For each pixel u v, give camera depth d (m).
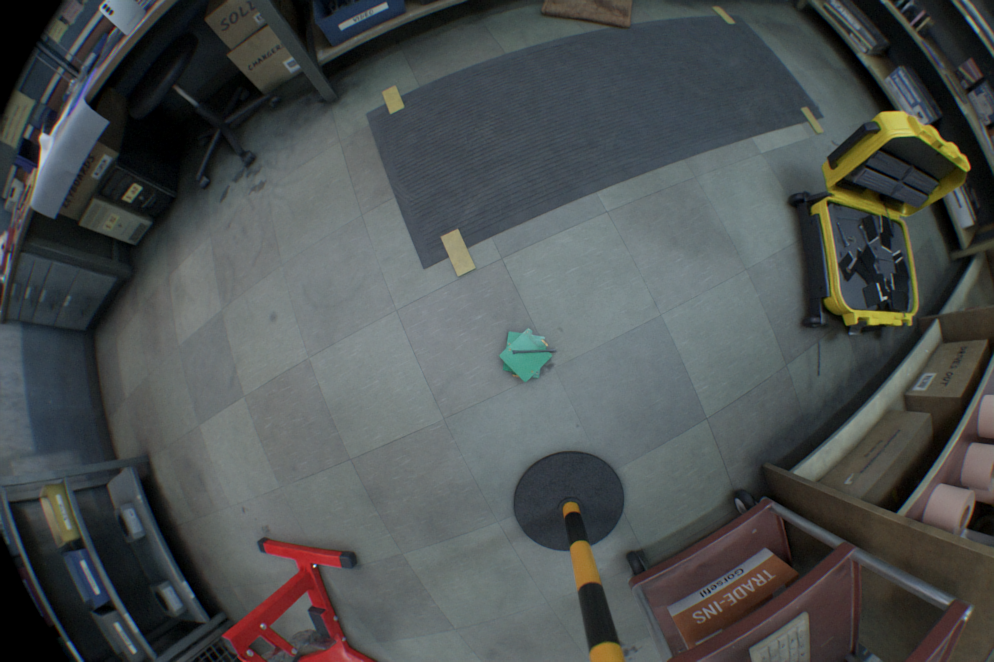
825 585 0.413
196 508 0.855
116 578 0.486
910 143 0.515
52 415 0.490
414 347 0.916
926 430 0.588
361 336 0.919
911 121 0.443
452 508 0.876
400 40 1.021
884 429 0.721
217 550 0.840
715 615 0.588
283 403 0.900
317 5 0.777
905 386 0.782
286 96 1.005
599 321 0.923
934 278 0.941
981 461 0.309
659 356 0.914
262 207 0.959
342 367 0.911
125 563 0.597
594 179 0.955
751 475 0.881
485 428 0.897
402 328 0.921
